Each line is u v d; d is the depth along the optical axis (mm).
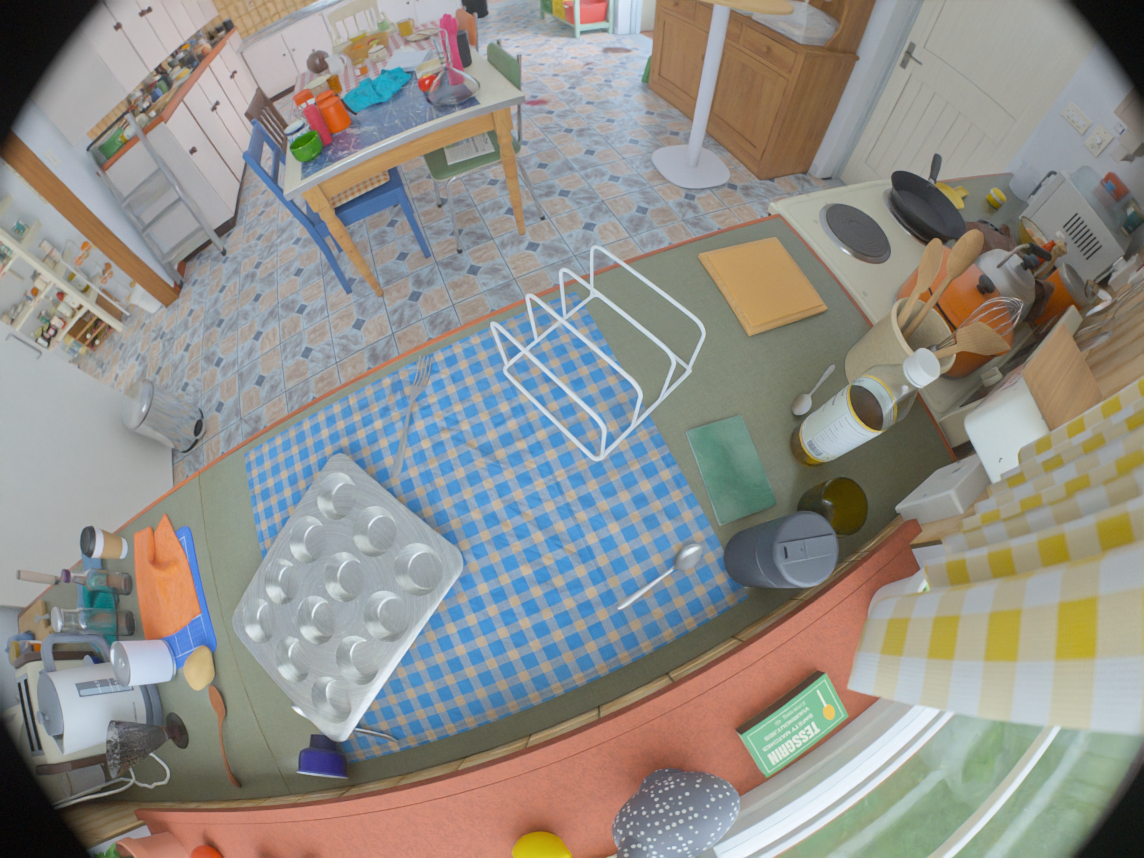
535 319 646
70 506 781
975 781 950
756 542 416
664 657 483
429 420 593
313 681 438
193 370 1689
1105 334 288
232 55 2001
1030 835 707
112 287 1775
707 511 545
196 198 1697
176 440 1421
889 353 494
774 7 979
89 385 1011
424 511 549
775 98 1558
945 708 107
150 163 1274
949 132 1218
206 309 1830
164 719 406
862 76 1341
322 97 1072
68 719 214
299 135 1060
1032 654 76
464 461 572
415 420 593
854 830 975
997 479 284
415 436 585
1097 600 57
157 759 366
